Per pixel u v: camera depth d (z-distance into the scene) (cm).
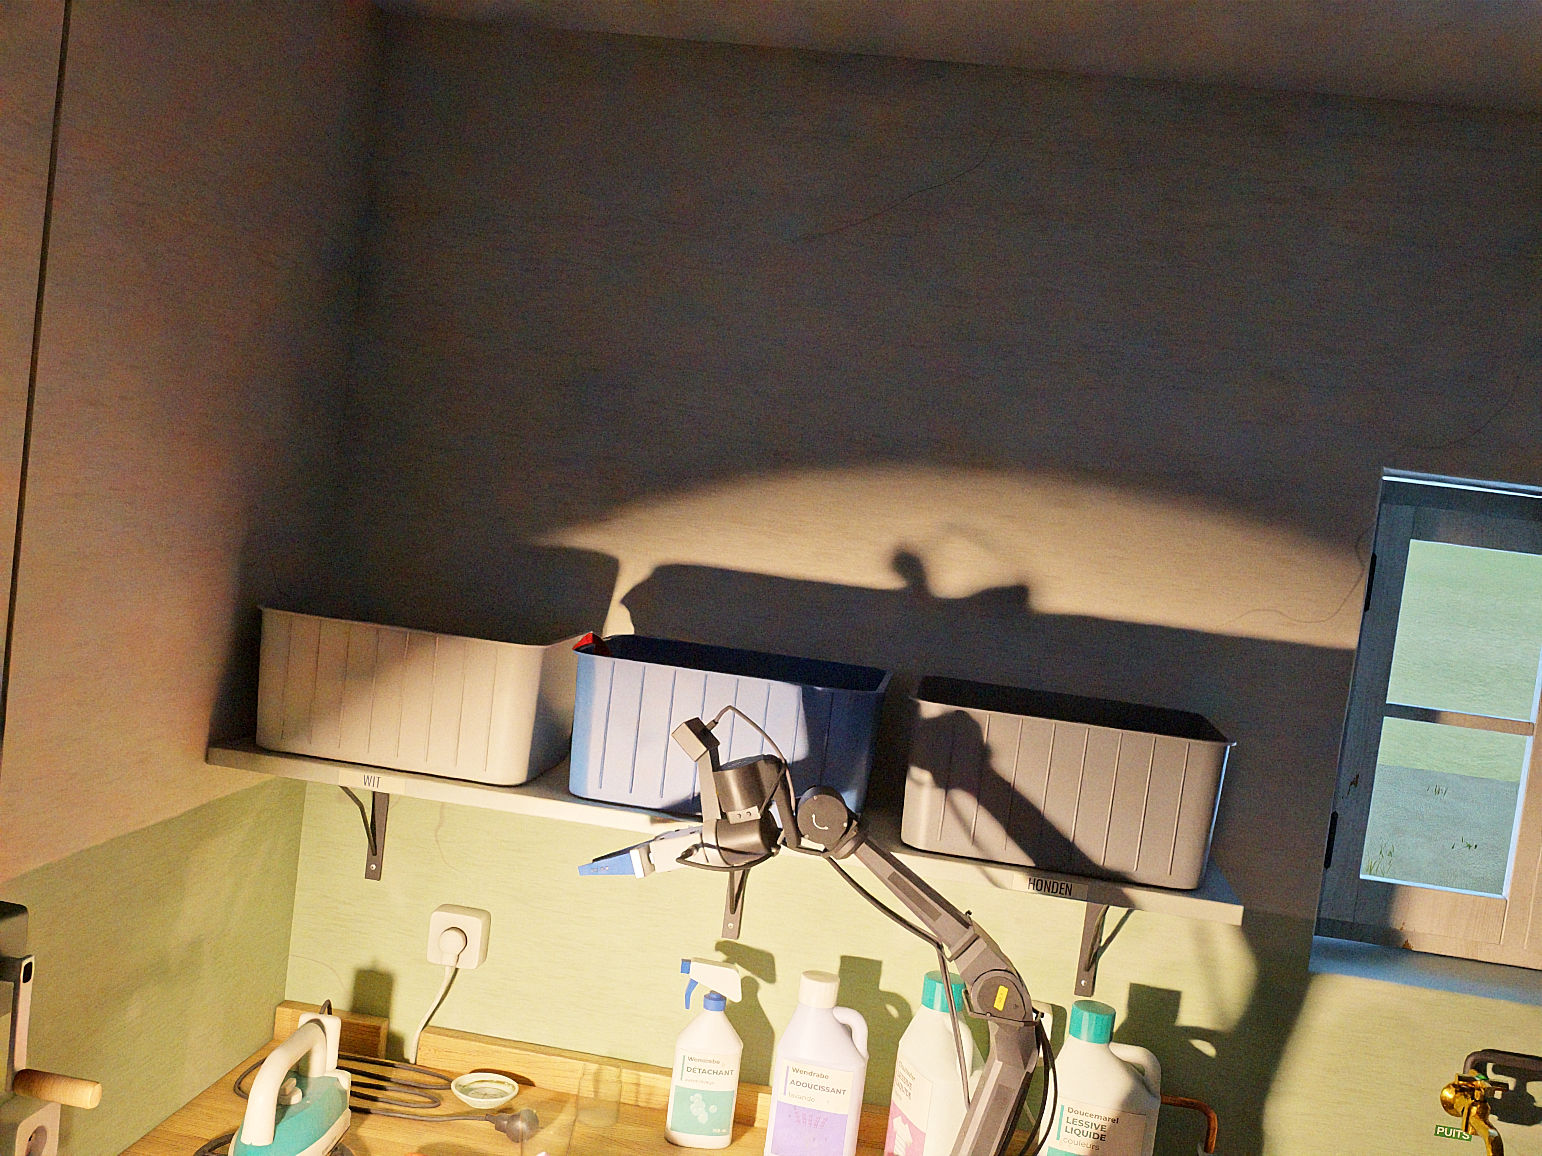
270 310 204.0
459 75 226.6
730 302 222.7
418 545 231.2
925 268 218.6
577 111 224.3
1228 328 213.0
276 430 210.0
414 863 233.7
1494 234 207.5
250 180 193.9
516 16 220.7
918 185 218.1
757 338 222.5
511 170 226.1
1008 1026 167.9
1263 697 214.9
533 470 228.0
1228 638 215.1
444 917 228.9
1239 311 212.6
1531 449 208.2
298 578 223.4
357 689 200.6
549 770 213.4
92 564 170.2
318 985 237.0
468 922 228.4
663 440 225.1
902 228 218.8
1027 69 215.1
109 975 185.3
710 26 213.8
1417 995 213.6
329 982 236.7
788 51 219.8
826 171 219.9
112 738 179.1
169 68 172.6
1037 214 216.0
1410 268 209.1
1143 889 186.3
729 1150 215.0
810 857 191.2
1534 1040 211.9
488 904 232.3
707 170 222.2
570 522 227.7
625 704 195.5
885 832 200.4
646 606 226.5
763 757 170.2
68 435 162.8
